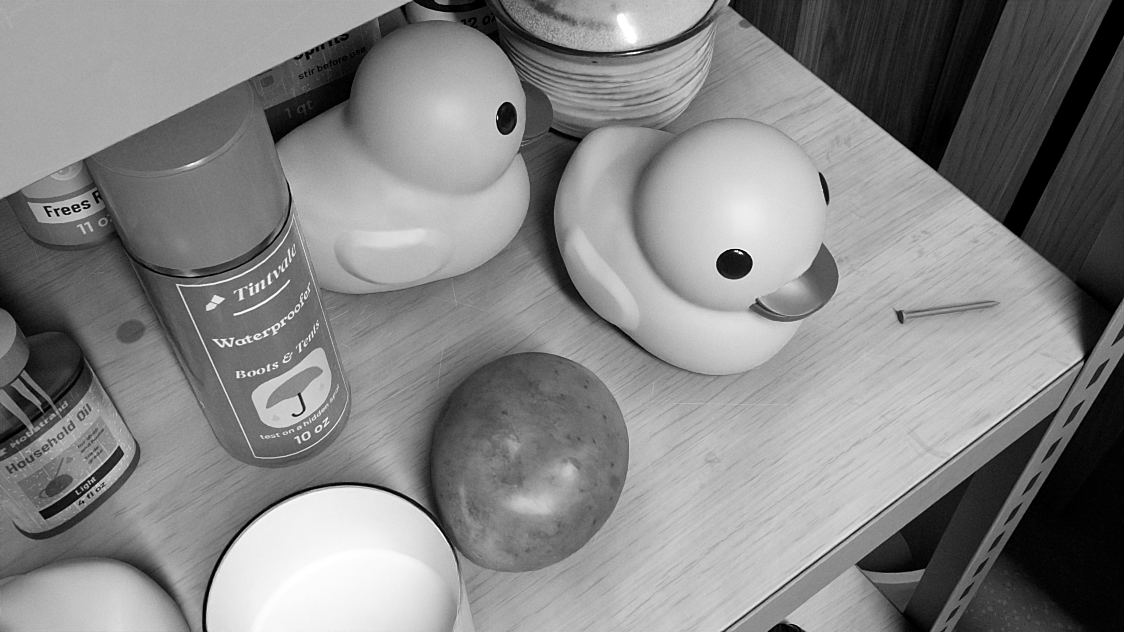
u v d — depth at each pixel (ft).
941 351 1.937
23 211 2.030
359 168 1.834
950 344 1.944
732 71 2.314
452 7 2.293
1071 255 4.747
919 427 1.858
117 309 2.021
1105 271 1.952
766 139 1.661
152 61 0.489
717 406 1.888
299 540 1.649
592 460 1.608
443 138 1.763
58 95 0.473
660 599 1.708
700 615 1.693
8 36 0.444
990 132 4.592
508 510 1.579
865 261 2.044
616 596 1.712
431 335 1.977
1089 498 5.207
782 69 2.314
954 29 5.043
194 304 1.510
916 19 4.789
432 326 1.987
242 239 1.450
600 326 1.980
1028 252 2.048
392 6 0.547
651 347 1.857
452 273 1.977
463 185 1.834
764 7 3.839
